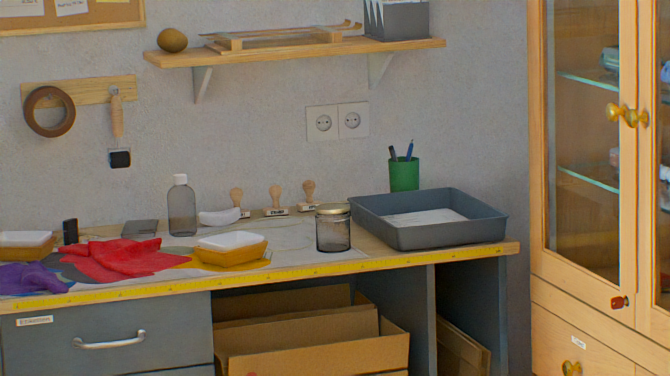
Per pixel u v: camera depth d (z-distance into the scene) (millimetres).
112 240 3606
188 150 3814
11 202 3712
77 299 3208
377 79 3860
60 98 3630
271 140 3871
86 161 3747
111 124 3749
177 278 3275
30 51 3663
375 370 3514
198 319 3312
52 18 3653
